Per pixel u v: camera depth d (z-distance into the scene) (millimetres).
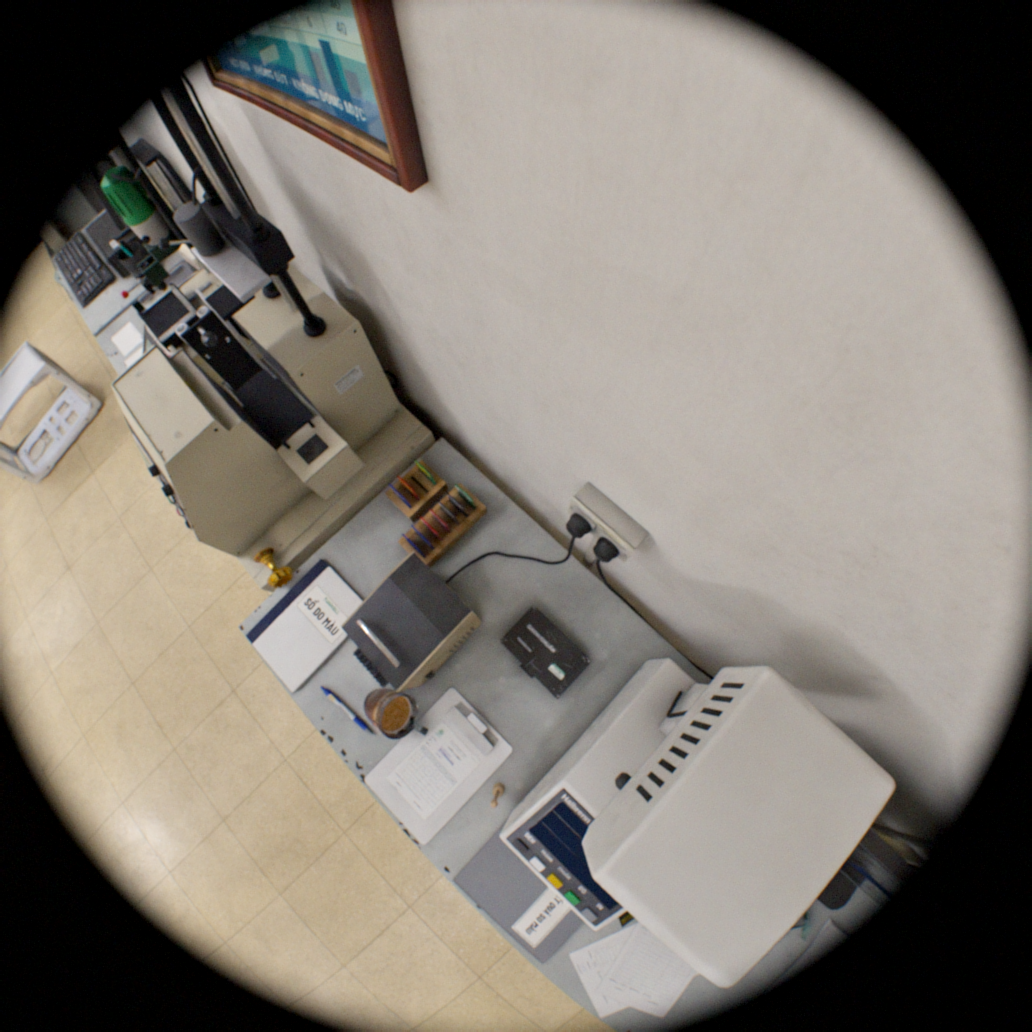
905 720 485
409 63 326
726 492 455
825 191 200
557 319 456
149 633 1608
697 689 691
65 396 1928
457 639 834
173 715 1513
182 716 1511
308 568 989
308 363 784
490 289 506
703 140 226
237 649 1579
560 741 860
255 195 871
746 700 432
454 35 277
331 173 567
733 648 752
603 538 688
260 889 1327
